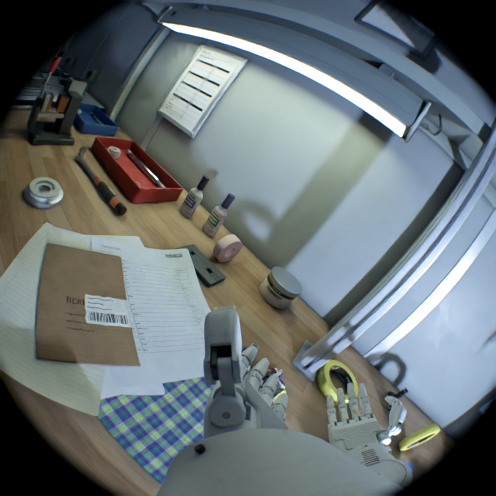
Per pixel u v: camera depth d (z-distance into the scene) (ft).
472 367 1.648
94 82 3.449
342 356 1.980
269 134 2.261
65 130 1.860
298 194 2.250
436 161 1.648
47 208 1.238
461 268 1.672
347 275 2.175
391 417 0.863
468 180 0.972
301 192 2.235
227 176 2.523
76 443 0.506
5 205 0.967
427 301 1.860
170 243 1.838
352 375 1.693
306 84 2.007
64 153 1.781
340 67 1.329
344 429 0.948
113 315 1.066
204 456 0.222
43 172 1.419
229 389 0.367
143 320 1.176
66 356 0.748
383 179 1.901
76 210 1.426
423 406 1.935
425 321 1.892
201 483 0.172
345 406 1.167
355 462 0.169
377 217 1.981
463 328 1.704
